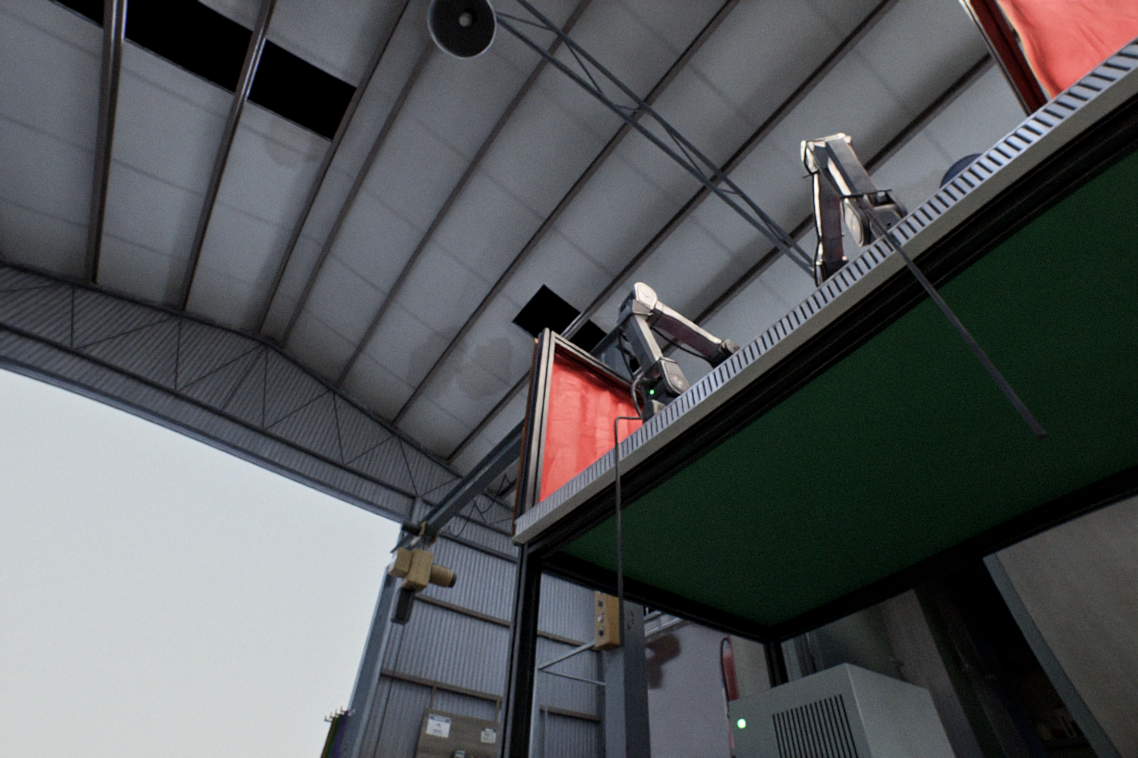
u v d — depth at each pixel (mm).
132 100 5365
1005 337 795
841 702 818
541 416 1474
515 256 6784
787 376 791
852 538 1199
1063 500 1100
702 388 876
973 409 908
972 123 5007
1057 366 838
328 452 7787
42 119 5360
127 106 5400
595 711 7912
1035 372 847
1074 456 1009
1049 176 581
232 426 7038
